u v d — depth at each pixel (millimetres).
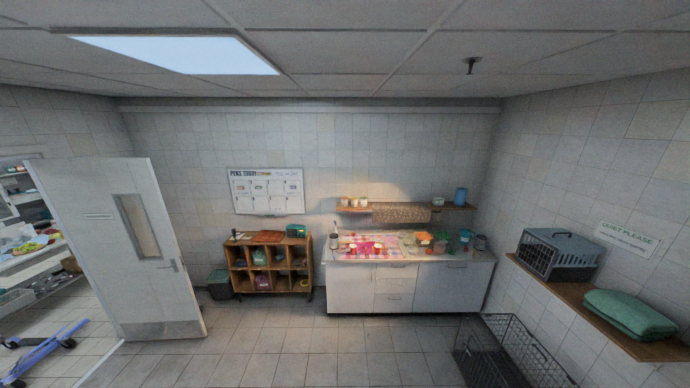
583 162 1514
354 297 2489
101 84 1526
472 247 2506
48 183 1681
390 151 2448
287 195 2618
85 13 550
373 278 2390
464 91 1828
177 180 2549
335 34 676
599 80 1370
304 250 2913
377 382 1972
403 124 2343
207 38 685
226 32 651
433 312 2680
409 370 2069
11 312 2405
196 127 2334
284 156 2457
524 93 1941
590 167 1471
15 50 826
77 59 939
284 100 2245
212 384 1955
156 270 2030
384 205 2533
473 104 2276
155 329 2294
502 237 2287
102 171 1674
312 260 2914
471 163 2507
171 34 652
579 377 1543
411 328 2495
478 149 2449
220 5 512
